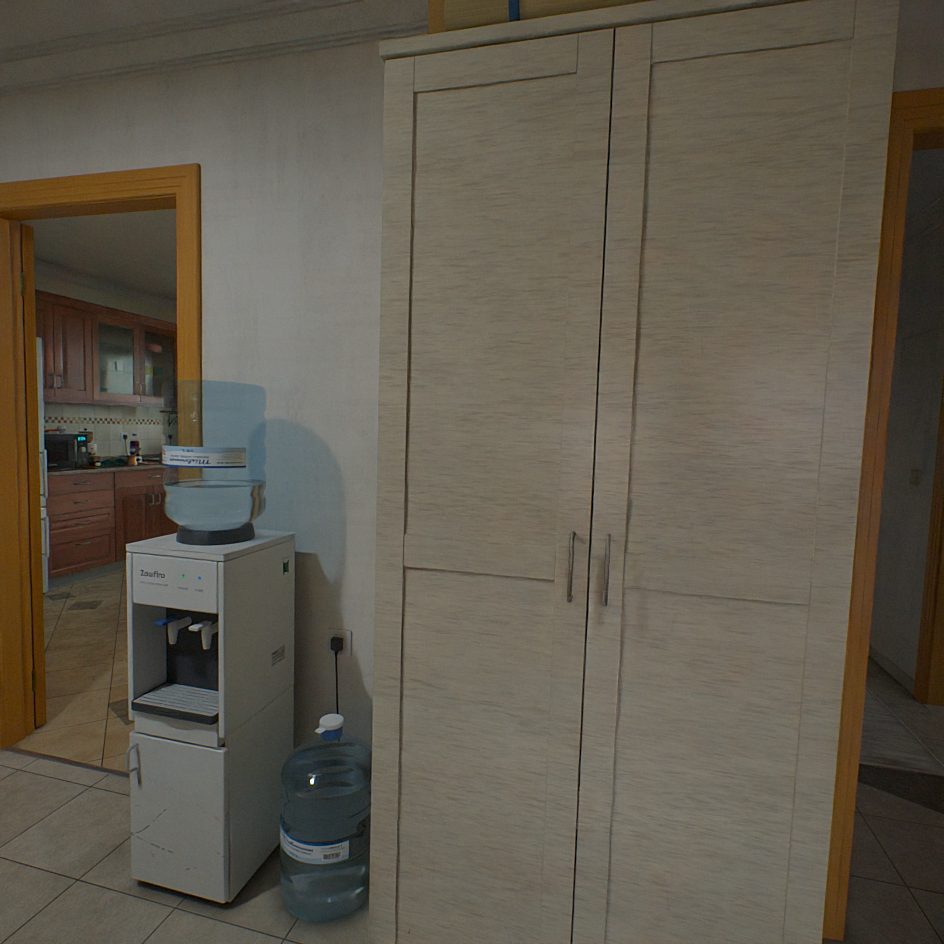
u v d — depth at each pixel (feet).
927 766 7.493
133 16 5.612
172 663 5.358
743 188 3.297
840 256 3.179
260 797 5.364
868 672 10.505
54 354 14.323
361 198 5.567
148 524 16.461
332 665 5.989
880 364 4.509
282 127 5.730
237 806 5.030
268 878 5.339
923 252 10.091
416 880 4.127
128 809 6.218
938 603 9.136
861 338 3.179
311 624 6.020
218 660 5.224
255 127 5.806
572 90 3.499
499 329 3.711
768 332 3.313
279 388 5.932
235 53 5.742
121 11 5.548
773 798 3.474
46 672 9.460
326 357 5.773
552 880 3.845
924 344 9.902
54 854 5.549
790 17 3.165
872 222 3.130
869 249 3.142
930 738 8.238
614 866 3.751
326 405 5.809
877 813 6.544
